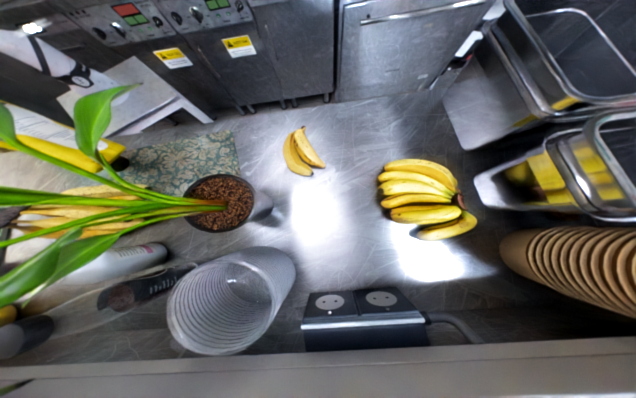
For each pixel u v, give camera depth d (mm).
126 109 685
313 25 842
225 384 186
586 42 241
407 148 373
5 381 222
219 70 1028
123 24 754
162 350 268
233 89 1179
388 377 175
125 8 703
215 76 1066
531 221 317
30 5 659
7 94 1134
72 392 195
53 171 449
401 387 164
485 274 304
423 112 390
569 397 143
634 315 180
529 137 287
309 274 331
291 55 981
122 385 198
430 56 1064
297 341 258
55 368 237
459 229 293
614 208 171
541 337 219
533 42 199
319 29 862
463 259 313
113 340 309
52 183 440
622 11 213
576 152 186
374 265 324
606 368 162
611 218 178
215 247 361
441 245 321
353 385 170
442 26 895
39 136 226
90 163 256
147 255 327
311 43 926
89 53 865
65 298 365
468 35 970
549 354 182
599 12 229
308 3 755
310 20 820
